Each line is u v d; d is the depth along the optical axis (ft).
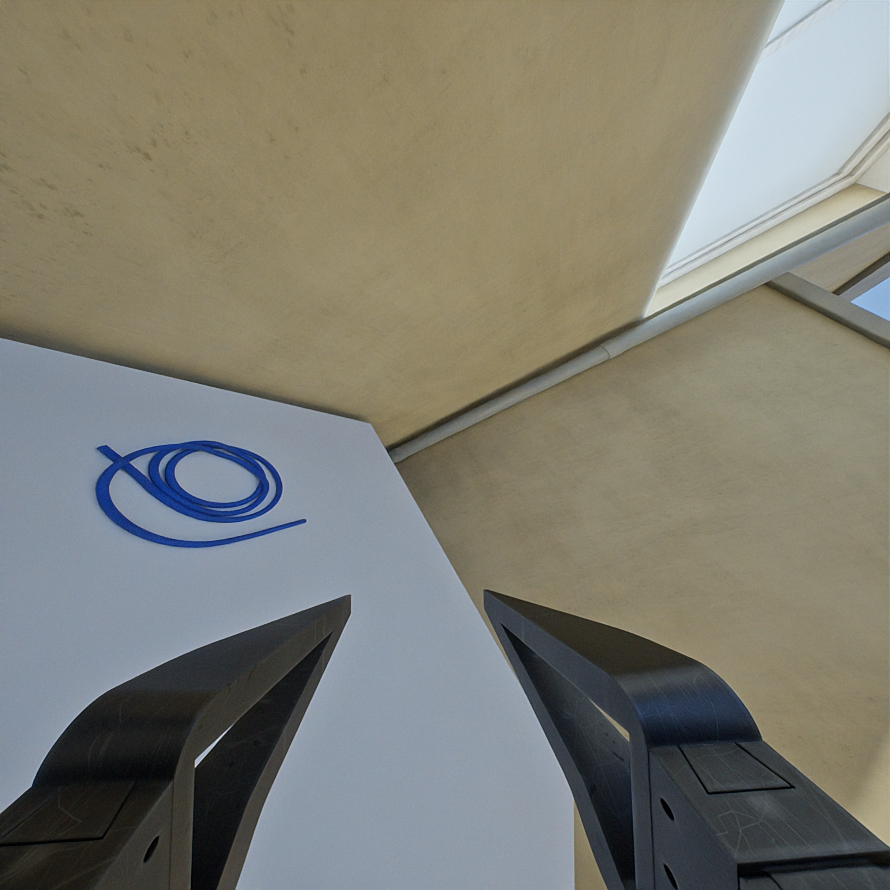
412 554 2.303
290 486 1.816
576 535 4.035
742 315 3.683
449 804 1.288
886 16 1.637
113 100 0.841
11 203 0.957
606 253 2.179
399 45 0.926
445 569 2.518
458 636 2.070
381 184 1.265
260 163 1.071
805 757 2.790
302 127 1.022
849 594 2.864
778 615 3.047
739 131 1.991
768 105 1.889
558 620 0.256
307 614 0.291
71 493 1.029
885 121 2.323
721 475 3.471
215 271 1.364
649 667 0.171
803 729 2.828
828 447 3.123
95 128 0.875
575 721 0.224
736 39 1.215
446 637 1.972
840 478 3.040
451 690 1.710
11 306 1.220
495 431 4.879
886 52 1.829
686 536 3.505
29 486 0.962
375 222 1.404
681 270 3.261
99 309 1.346
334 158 1.130
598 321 3.159
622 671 0.168
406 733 1.352
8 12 0.682
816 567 2.994
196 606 1.082
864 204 2.794
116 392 1.386
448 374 3.117
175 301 1.430
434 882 1.072
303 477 1.955
